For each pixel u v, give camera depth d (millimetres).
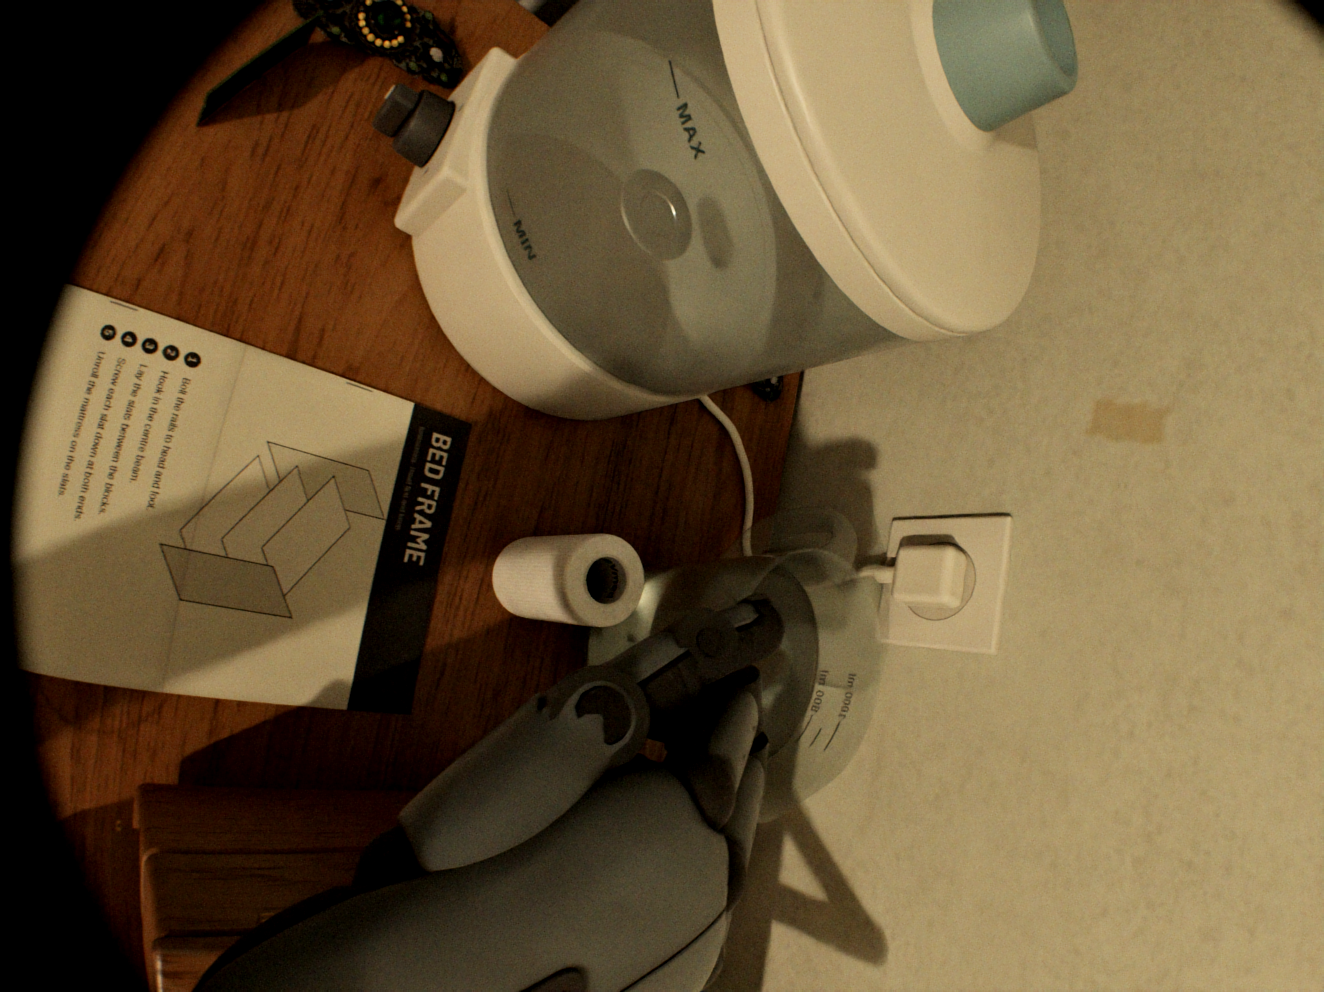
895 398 483
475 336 305
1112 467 369
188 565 244
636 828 126
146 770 233
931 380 466
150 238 226
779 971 431
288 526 273
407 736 314
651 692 150
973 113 200
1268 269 333
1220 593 318
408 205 276
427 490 318
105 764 221
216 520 252
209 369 247
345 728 293
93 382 214
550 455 370
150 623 234
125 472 226
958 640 396
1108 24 433
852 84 169
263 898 162
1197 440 341
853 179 172
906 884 390
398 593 309
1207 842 296
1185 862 299
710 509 460
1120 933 309
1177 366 357
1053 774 351
